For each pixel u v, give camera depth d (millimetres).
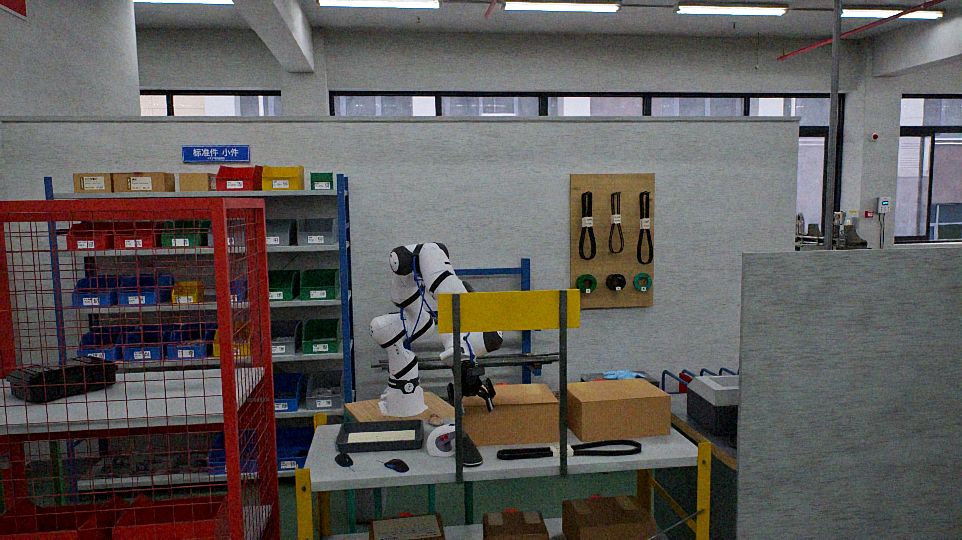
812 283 1981
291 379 4302
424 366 4128
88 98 5188
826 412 2032
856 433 2052
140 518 2142
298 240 3891
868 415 2051
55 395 1961
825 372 2017
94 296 3780
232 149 4180
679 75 8390
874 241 8790
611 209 4484
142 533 1932
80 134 4071
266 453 2396
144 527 1931
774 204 4692
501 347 4548
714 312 4719
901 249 2007
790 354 1996
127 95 5971
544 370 4604
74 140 4070
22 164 4047
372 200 4335
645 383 2307
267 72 7763
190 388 2078
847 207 8952
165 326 4181
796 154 4674
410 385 2568
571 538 2262
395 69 7943
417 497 3857
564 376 1901
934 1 5509
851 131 8831
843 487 2066
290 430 4338
